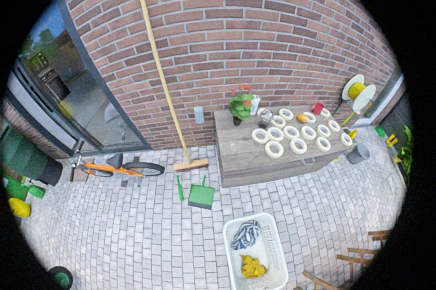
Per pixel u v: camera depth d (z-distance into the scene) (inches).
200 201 44.03
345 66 25.48
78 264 25.18
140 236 36.71
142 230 38.10
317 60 26.01
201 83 32.88
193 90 34.55
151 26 19.76
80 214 40.12
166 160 56.26
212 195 45.10
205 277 27.95
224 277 27.53
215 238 35.88
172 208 43.15
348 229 27.23
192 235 37.01
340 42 19.75
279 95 37.25
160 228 38.70
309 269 23.48
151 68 27.76
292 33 21.22
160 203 44.59
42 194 42.61
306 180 44.00
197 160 50.53
